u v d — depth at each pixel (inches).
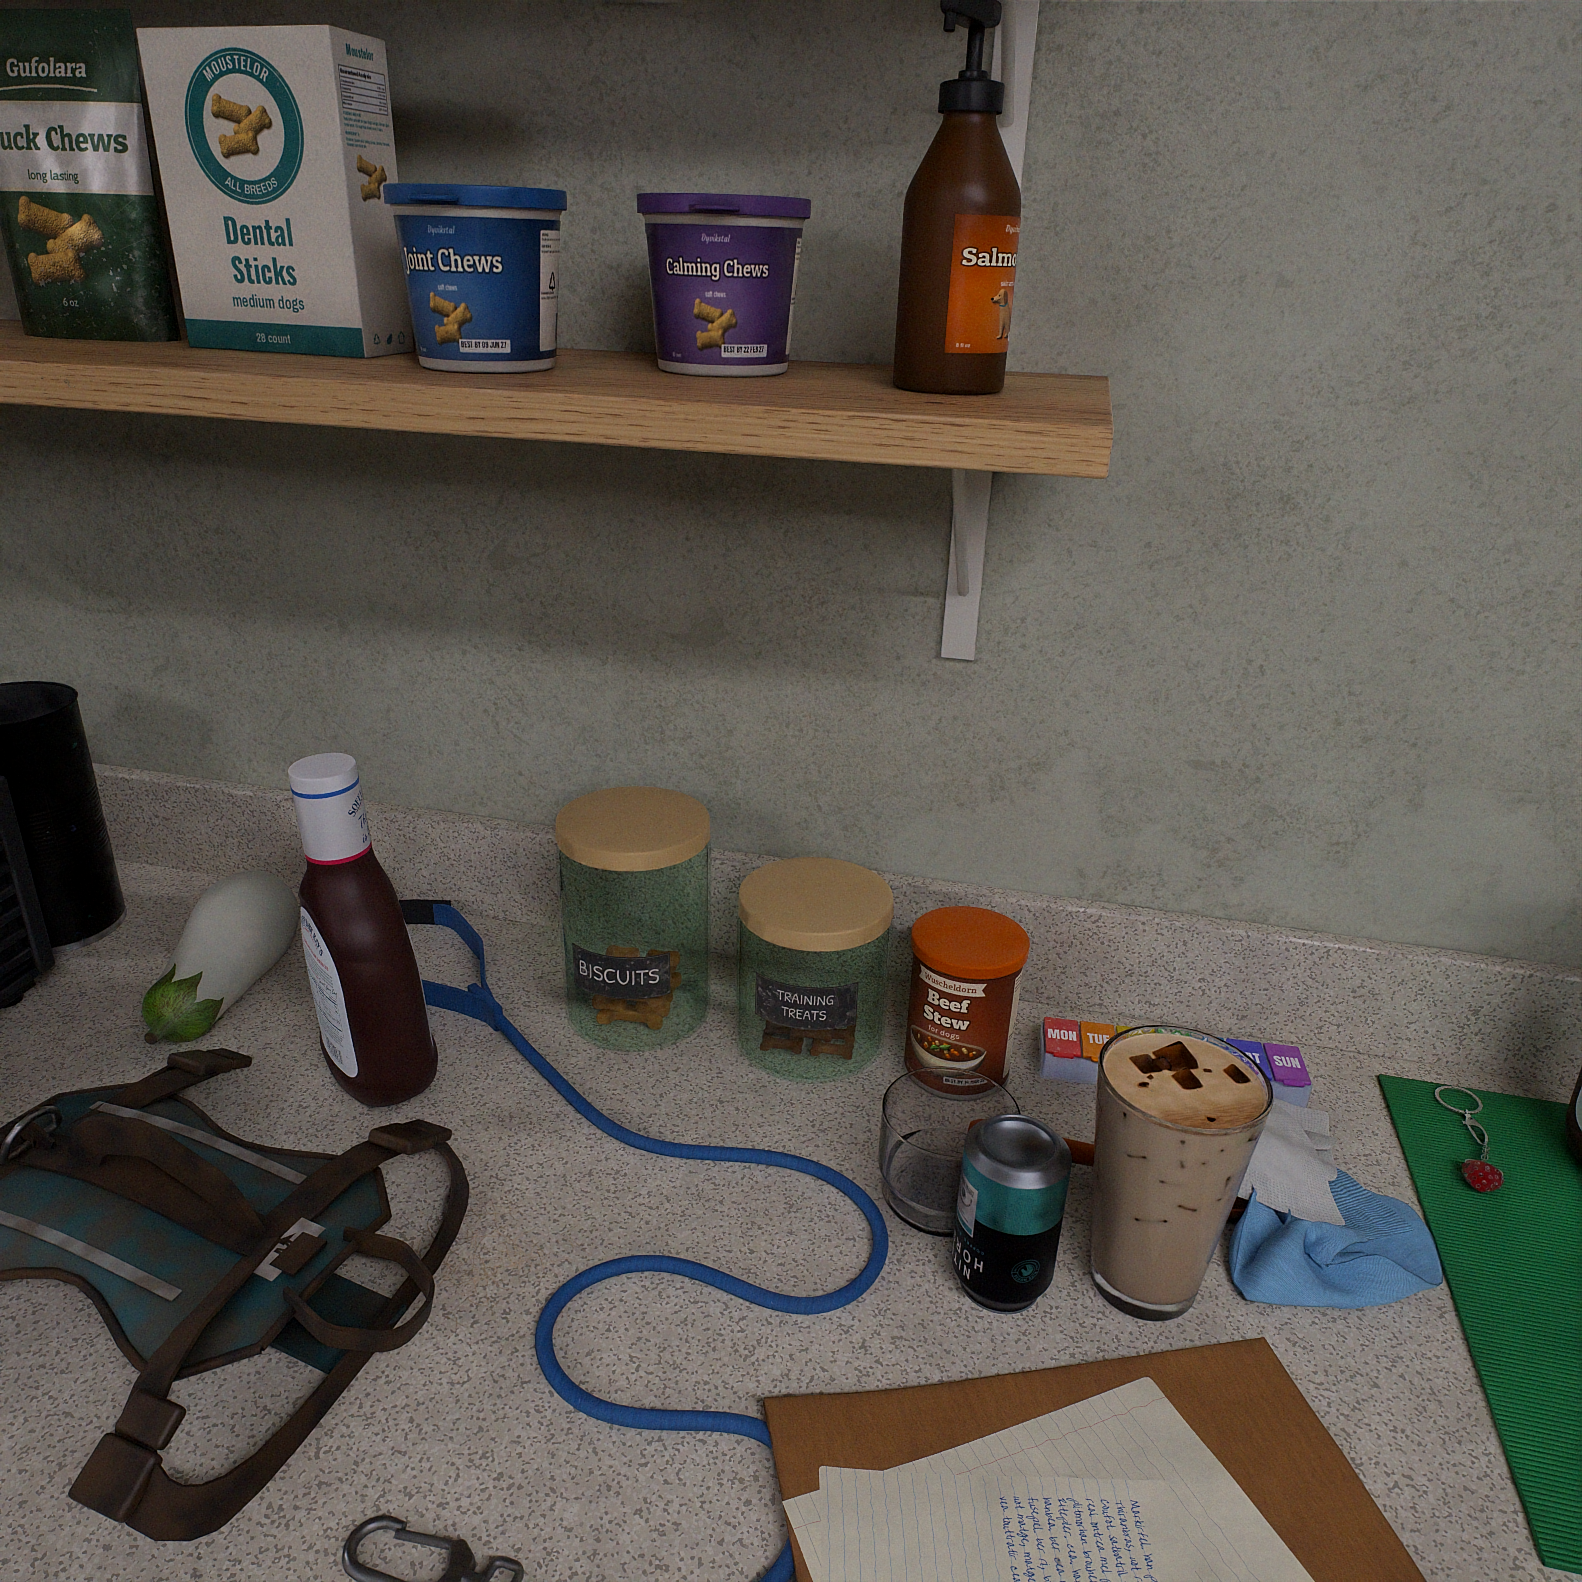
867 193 29.93
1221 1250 28.23
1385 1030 34.86
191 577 39.17
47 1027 34.71
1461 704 31.50
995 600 33.28
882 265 30.52
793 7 28.69
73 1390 24.00
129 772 42.45
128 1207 25.48
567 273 32.44
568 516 35.24
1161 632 32.57
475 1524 21.74
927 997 32.03
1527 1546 21.93
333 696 39.73
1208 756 33.64
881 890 33.35
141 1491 20.83
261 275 28.82
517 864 39.75
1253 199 28.07
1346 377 29.09
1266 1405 24.26
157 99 27.83
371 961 29.72
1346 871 34.04
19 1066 33.09
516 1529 21.68
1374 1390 24.86
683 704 36.83
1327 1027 35.25
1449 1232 28.74
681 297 26.62
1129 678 33.28
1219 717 33.13
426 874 40.81
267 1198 26.29
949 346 24.96
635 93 30.26
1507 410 28.58
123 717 42.17
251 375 25.16
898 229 30.10
